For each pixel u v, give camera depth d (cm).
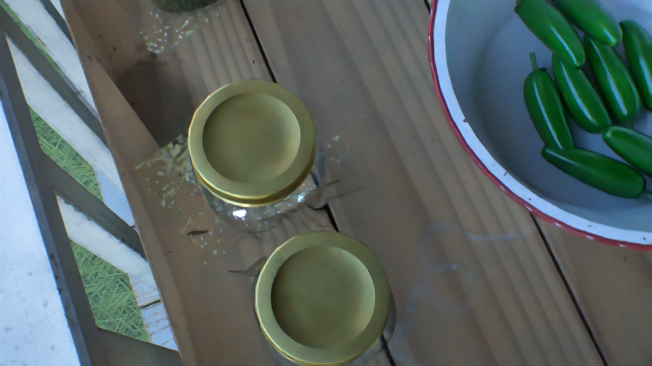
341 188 54.9
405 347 51.6
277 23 58.7
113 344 52.1
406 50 58.0
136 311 129.2
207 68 57.7
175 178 55.2
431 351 51.5
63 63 87.9
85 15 59.1
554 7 55.0
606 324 51.9
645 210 51.8
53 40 82.9
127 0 59.4
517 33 57.8
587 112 53.7
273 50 58.1
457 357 51.4
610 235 44.6
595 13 54.0
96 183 135.8
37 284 39.0
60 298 38.8
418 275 53.0
